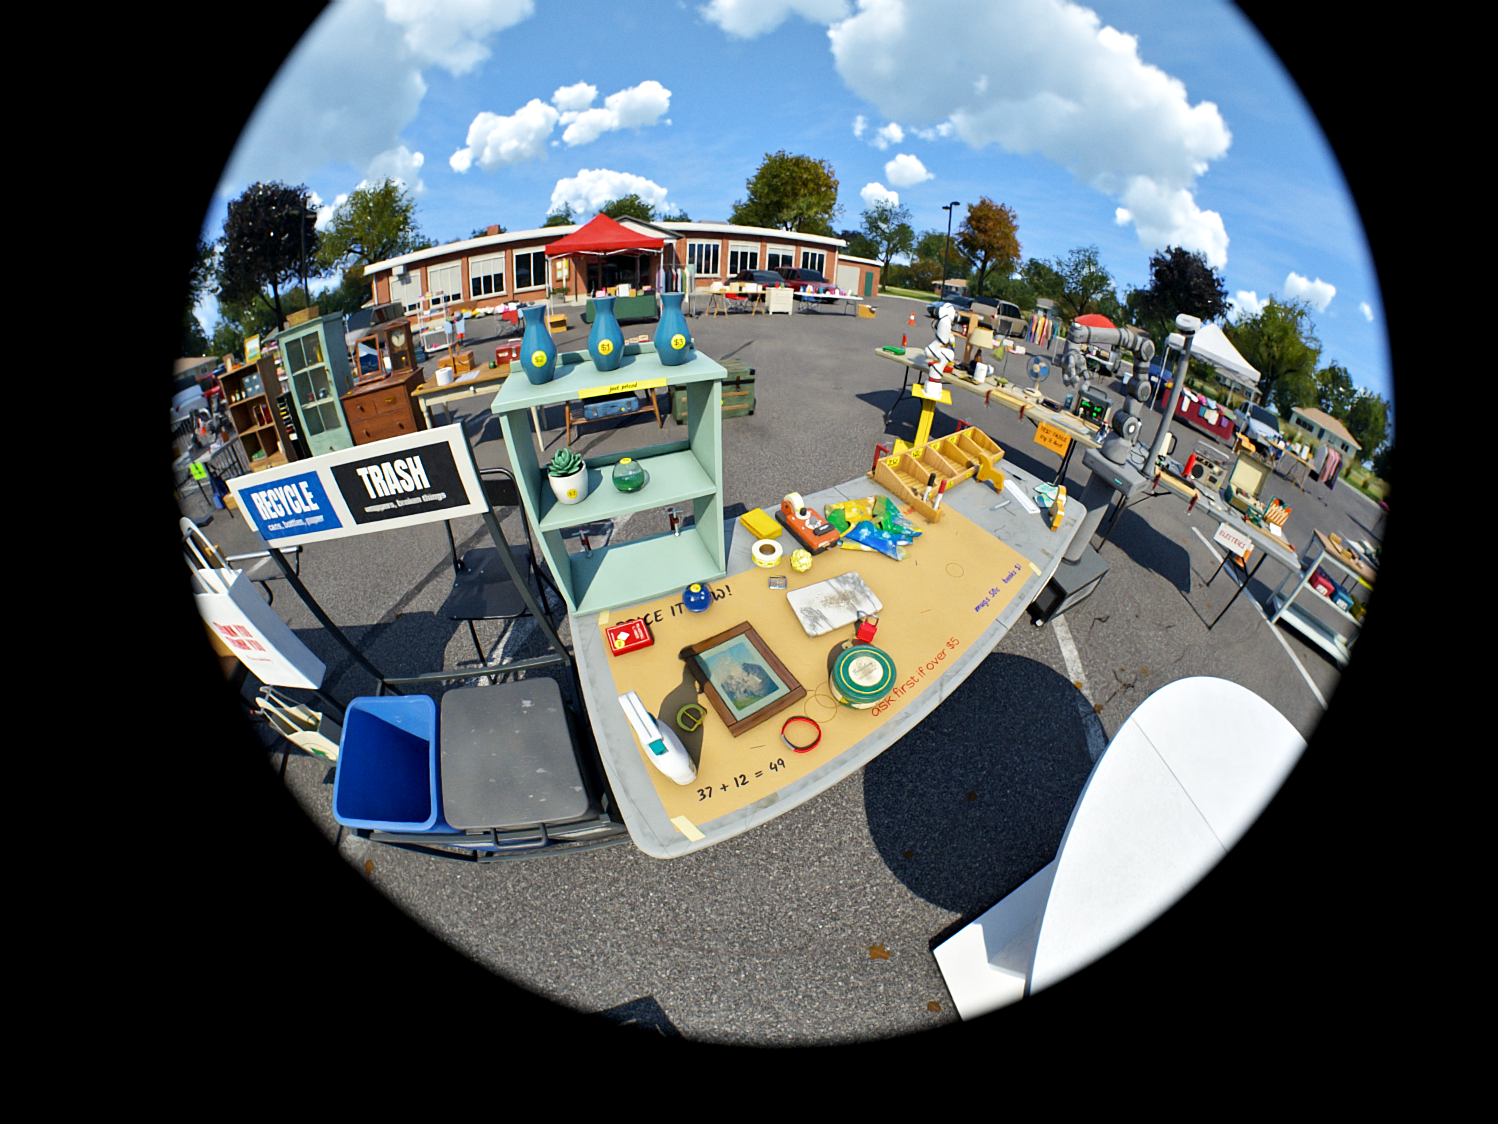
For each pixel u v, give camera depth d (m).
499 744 0.345
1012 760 0.756
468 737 0.323
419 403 2.001
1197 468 1.292
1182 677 0.721
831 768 0.412
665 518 2.099
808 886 0.436
